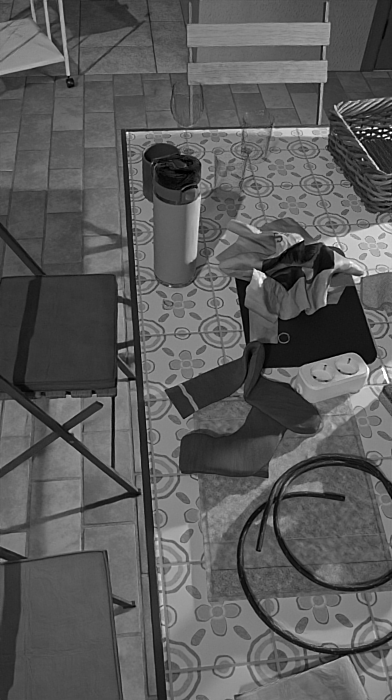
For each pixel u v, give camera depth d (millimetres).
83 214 2420
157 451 954
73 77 3058
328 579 838
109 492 1706
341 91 3072
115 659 996
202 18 2918
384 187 1250
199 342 1089
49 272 2216
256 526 882
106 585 1066
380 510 907
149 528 877
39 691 961
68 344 1395
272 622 804
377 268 1221
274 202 1335
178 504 902
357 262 1230
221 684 756
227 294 1162
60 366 1354
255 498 908
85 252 2286
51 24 3412
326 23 1715
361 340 1101
